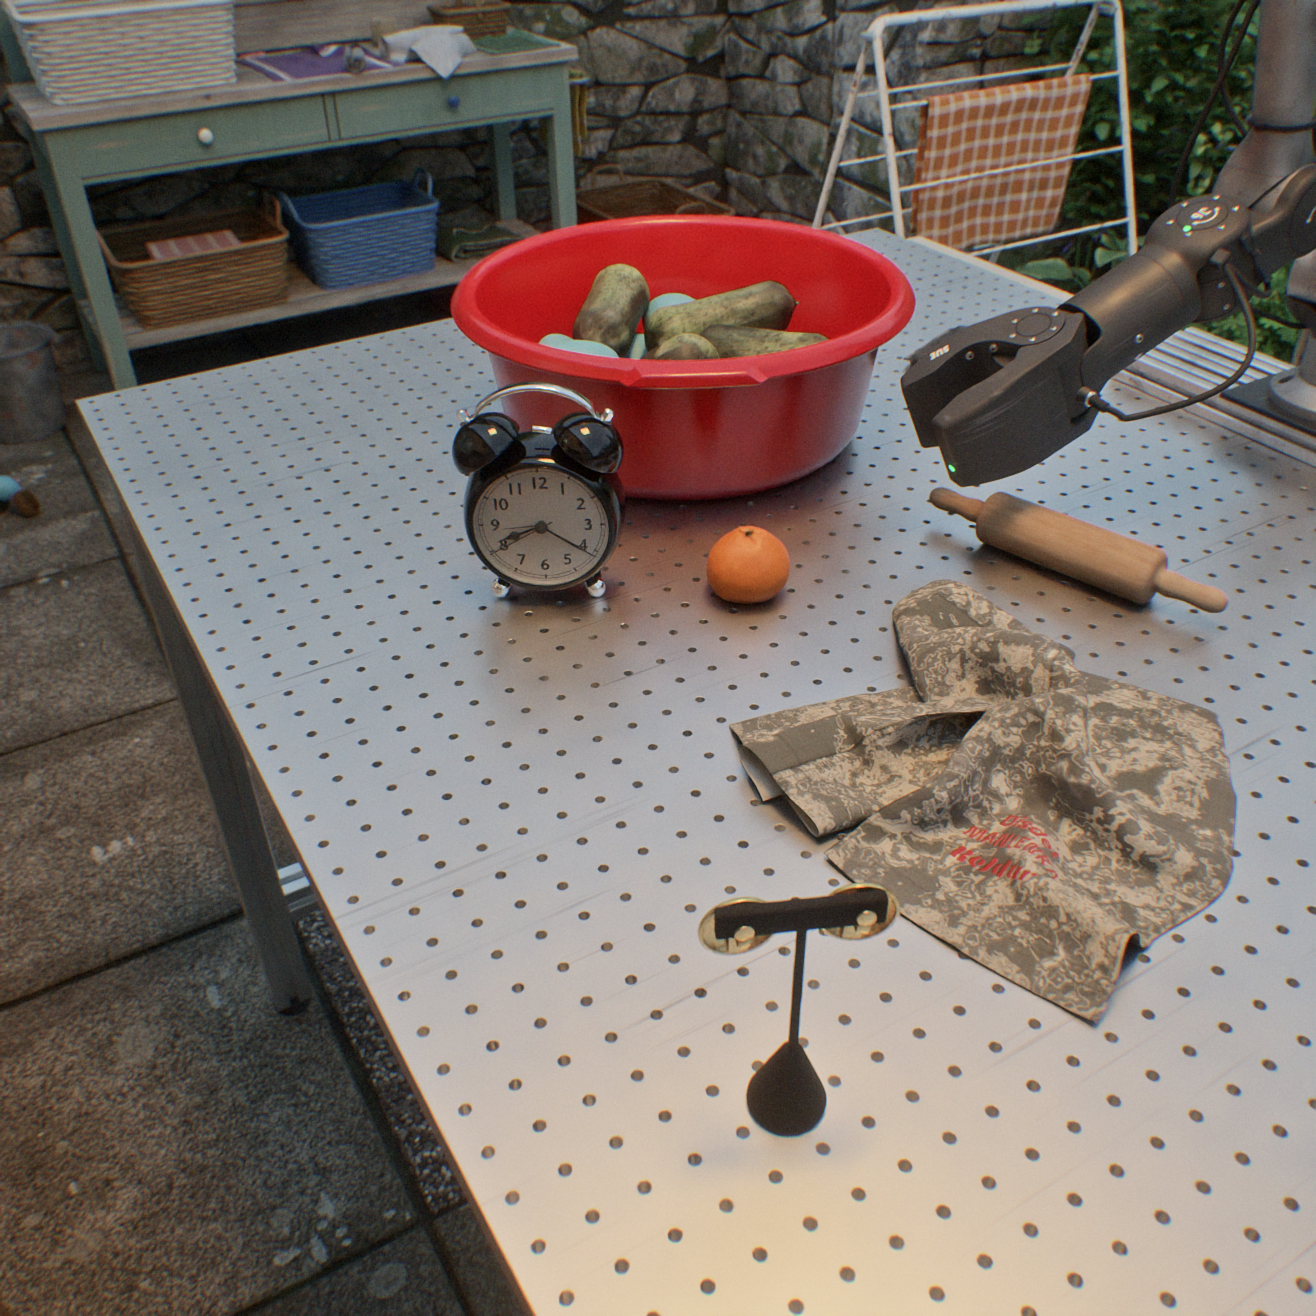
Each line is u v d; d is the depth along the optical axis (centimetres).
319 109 315.8
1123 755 74.3
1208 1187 51.9
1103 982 59.0
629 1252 50.0
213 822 203.0
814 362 91.5
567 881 67.0
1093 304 86.4
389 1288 139.5
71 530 284.3
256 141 311.9
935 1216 51.0
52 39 280.5
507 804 72.3
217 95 300.1
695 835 69.8
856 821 69.6
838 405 99.7
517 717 78.8
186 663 135.4
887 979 61.2
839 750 73.2
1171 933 63.2
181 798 208.0
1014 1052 57.5
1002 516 92.0
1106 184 354.7
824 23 379.5
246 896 156.0
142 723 224.8
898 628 83.3
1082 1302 47.9
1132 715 77.5
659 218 119.8
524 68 337.9
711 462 97.2
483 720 78.6
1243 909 64.4
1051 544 89.7
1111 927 59.4
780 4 393.8
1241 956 61.9
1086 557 88.1
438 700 80.4
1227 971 61.1
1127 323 86.0
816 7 379.6
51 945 181.7
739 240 119.5
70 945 181.7
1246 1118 54.4
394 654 84.7
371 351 130.1
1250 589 89.6
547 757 75.5
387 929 64.4
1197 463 106.0
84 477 306.3
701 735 77.0
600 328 108.3
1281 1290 48.0
